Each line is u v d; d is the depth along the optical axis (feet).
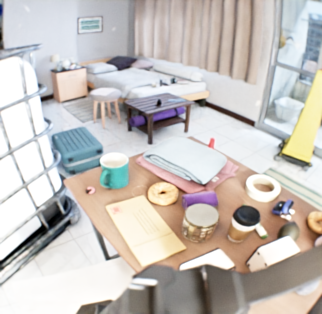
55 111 9.892
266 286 0.590
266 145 7.781
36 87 3.009
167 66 10.734
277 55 6.958
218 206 2.153
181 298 0.673
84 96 11.422
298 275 0.555
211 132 8.423
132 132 8.231
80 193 2.244
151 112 6.803
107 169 2.162
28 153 3.195
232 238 1.742
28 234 3.622
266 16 6.336
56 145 6.148
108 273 1.988
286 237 1.465
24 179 3.210
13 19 7.599
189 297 0.683
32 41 8.991
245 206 1.691
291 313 1.105
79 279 1.885
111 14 11.483
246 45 7.379
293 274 0.569
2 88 2.413
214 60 8.692
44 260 3.740
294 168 6.620
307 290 1.187
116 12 11.569
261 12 6.011
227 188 2.378
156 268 0.749
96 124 8.734
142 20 10.974
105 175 2.115
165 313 0.592
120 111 9.839
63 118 9.217
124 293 0.725
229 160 2.822
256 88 8.219
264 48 7.134
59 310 1.529
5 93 2.482
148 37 10.933
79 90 10.928
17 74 2.555
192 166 2.340
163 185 2.282
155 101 7.613
